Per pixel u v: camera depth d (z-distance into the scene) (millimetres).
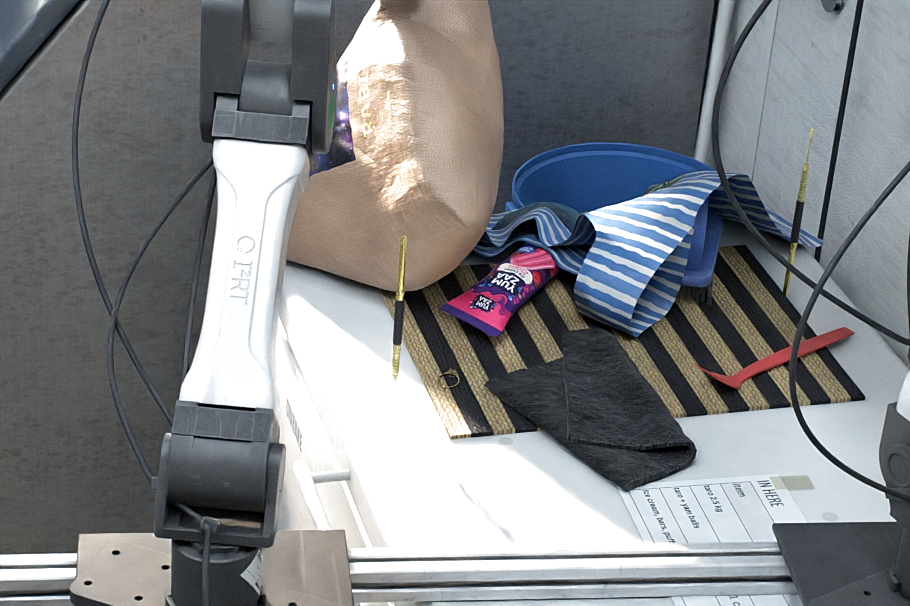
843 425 1899
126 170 2436
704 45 2564
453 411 1866
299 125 1546
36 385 2541
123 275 2501
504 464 1809
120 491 2646
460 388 1899
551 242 2078
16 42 2332
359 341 1964
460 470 1797
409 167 1863
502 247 2113
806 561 1659
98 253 2478
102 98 2386
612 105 2570
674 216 2004
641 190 2537
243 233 1529
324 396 1905
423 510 1744
